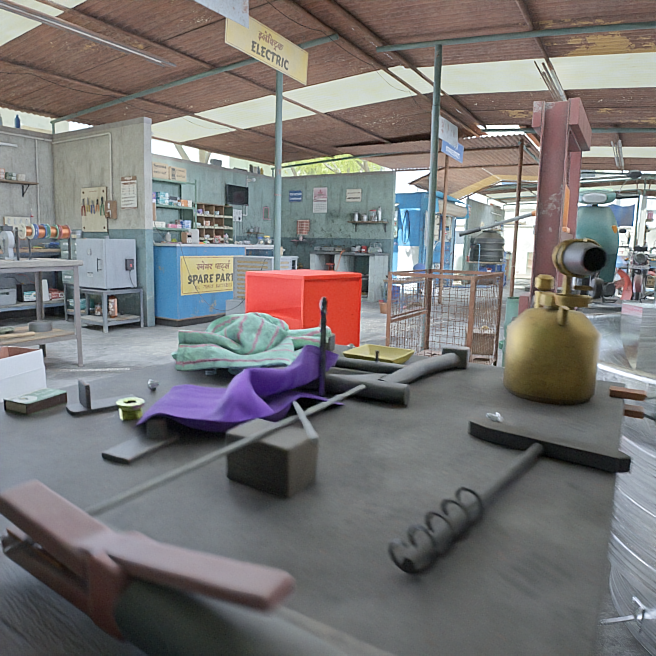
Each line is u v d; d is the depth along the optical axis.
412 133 7.687
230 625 0.172
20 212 5.857
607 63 4.266
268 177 9.727
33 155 5.910
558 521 0.341
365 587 0.271
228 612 0.178
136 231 5.465
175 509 0.347
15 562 0.238
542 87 5.157
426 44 4.058
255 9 3.720
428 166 9.840
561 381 0.596
